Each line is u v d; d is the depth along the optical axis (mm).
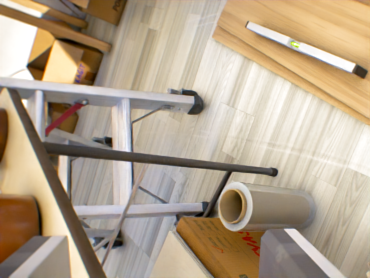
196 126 1471
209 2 1500
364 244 952
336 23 1042
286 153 1153
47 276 77
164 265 977
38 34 2174
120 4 1980
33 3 2096
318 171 1068
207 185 1388
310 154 1093
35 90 1173
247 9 1296
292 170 1131
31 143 535
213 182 1367
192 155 1468
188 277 907
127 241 1726
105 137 1826
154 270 1005
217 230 1006
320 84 1057
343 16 1029
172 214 1279
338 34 1034
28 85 1158
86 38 1960
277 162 1173
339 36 1031
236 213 959
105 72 2074
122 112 1281
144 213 1203
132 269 1671
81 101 1262
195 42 1535
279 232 96
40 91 1172
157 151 1638
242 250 972
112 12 1979
